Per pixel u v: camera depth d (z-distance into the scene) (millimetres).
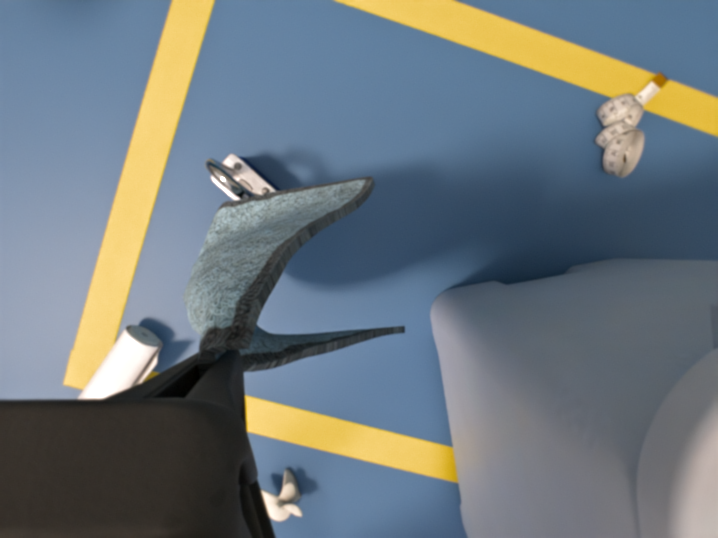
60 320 410
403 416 441
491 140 421
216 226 305
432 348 436
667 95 428
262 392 429
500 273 434
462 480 406
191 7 392
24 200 398
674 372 147
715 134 435
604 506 136
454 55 411
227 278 147
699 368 104
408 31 406
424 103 414
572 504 161
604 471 135
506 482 250
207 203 409
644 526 107
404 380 437
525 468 211
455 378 353
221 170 294
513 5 411
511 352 228
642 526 108
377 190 418
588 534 151
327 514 445
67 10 385
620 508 127
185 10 392
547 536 195
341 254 422
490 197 426
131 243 407
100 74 392
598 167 430
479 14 409
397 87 411
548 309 271
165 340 418
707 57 427
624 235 439
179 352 420
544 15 413
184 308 416
